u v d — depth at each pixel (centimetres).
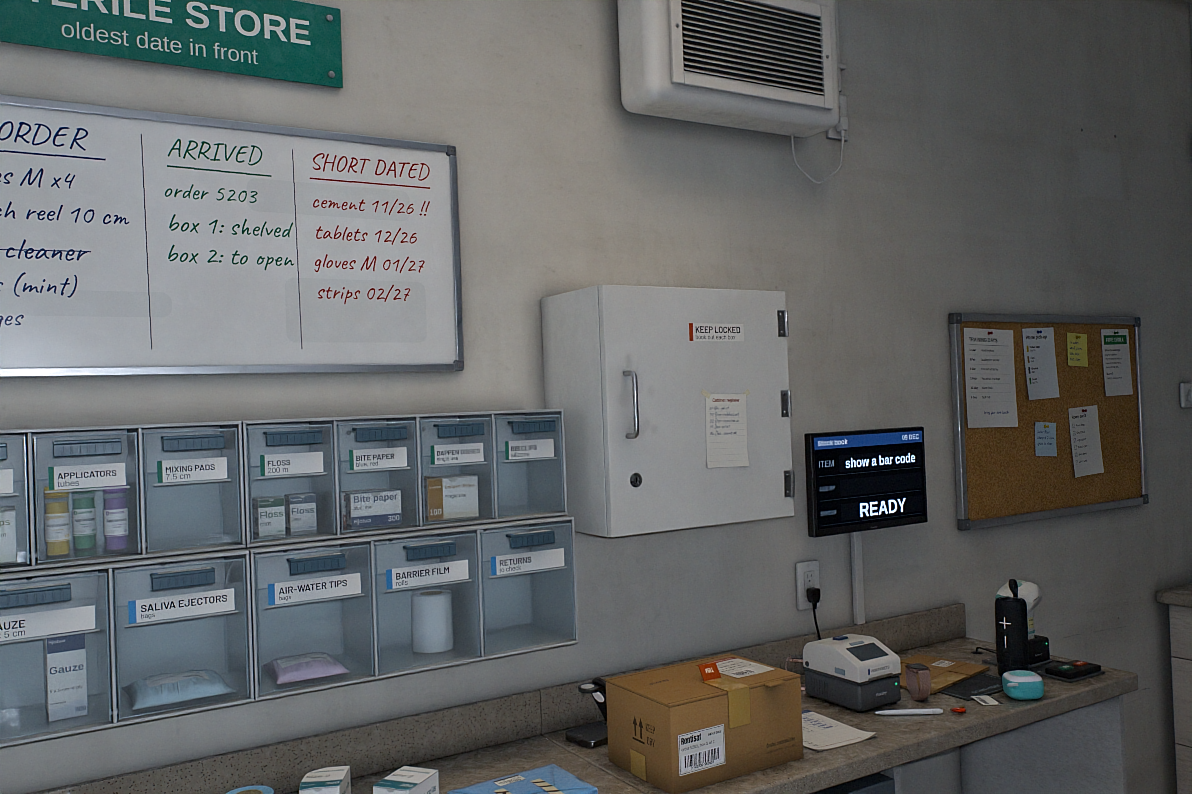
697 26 213.1
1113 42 321.4
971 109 283.5
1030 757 253.7
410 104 195.0
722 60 216.4
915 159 270.6
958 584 274.4
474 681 198.4
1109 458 310.9
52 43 161.6
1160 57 335.6
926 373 270.3
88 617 146.3
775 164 244.1
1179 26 342.4
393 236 191.3
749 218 239.3
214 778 170.6
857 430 246.6
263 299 178.2
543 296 209.2
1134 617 317.7
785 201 245.5
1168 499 330.0
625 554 217.9
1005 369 285.4
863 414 257.3
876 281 261.3
